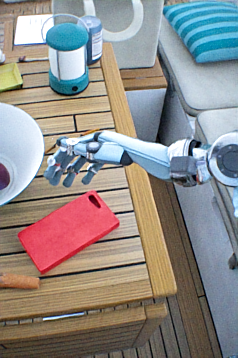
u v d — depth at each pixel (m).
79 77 0.826
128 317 0.624
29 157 0.691
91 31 0.834
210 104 1.286
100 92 0.871
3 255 0.638
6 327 0.598
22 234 0.642
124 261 0.649
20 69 0.902
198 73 1.364
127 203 0.713
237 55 1.365
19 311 0.586
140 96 1.372
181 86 1.332
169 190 1.618
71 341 0.687
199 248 1.360
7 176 0.668
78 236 0.648
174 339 1.276
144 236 0.677
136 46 1.300
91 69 0.915
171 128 1.524
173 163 0.397
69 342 0.693
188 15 1.407
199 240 1.350
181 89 1.326
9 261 0.633
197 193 1.315
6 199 0.659
